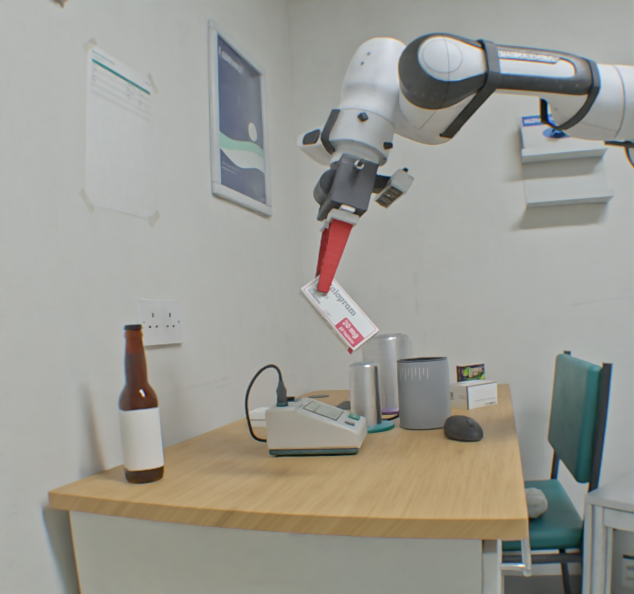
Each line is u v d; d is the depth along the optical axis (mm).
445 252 1774
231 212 1422
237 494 714
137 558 718
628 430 1604
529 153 1604
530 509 1215
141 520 714
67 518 798
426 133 748
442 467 785
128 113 1011
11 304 731
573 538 1120
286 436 916
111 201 958
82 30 880
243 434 1146
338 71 1875
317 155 793
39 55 784
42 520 748
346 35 1866
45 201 802
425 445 937
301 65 1916
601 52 1613
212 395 1271
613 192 1532
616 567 1341
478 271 1743
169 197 1145
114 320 954
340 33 1872
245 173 1502
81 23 877
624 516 900
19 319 744
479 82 642
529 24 1680
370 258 1847
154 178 1092
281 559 654
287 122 1861
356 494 687
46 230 803
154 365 1062
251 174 1540
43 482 760
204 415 1230
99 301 918
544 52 654
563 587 1651
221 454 962
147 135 1072
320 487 729
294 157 1909
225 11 1431
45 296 796
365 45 745
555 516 1217
